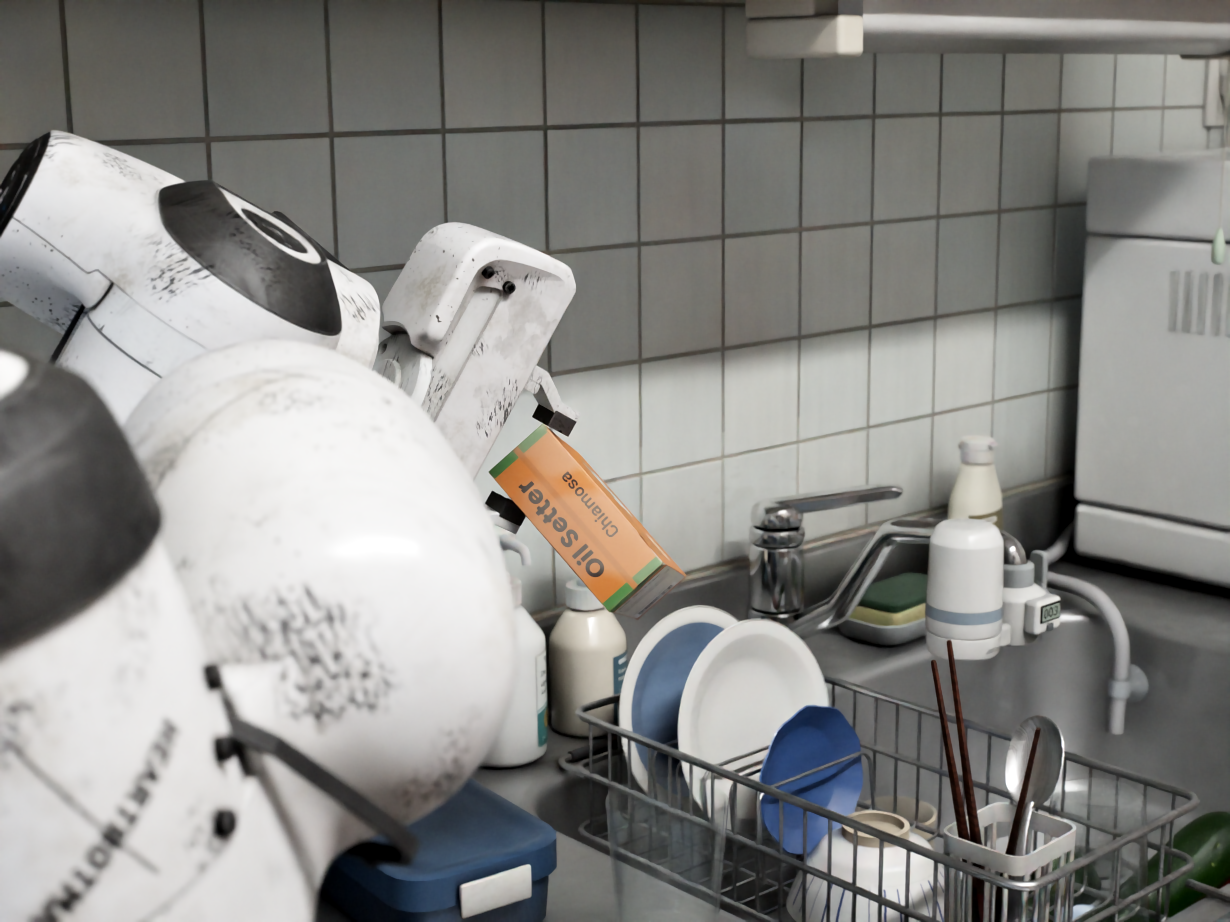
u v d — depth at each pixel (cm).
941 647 133.4
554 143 142.4
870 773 132.4
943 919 117.7
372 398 48.1
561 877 118.8
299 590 40.3
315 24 126.4
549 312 91.2
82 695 32.9
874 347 172.6
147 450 47.1
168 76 119.5
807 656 136.8
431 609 41.3
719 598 161.1
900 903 116.4
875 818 122.3
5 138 112.8
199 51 120.7
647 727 134.7
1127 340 182.3
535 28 139.4
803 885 116.7
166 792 34.6
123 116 117.8
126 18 116.9
